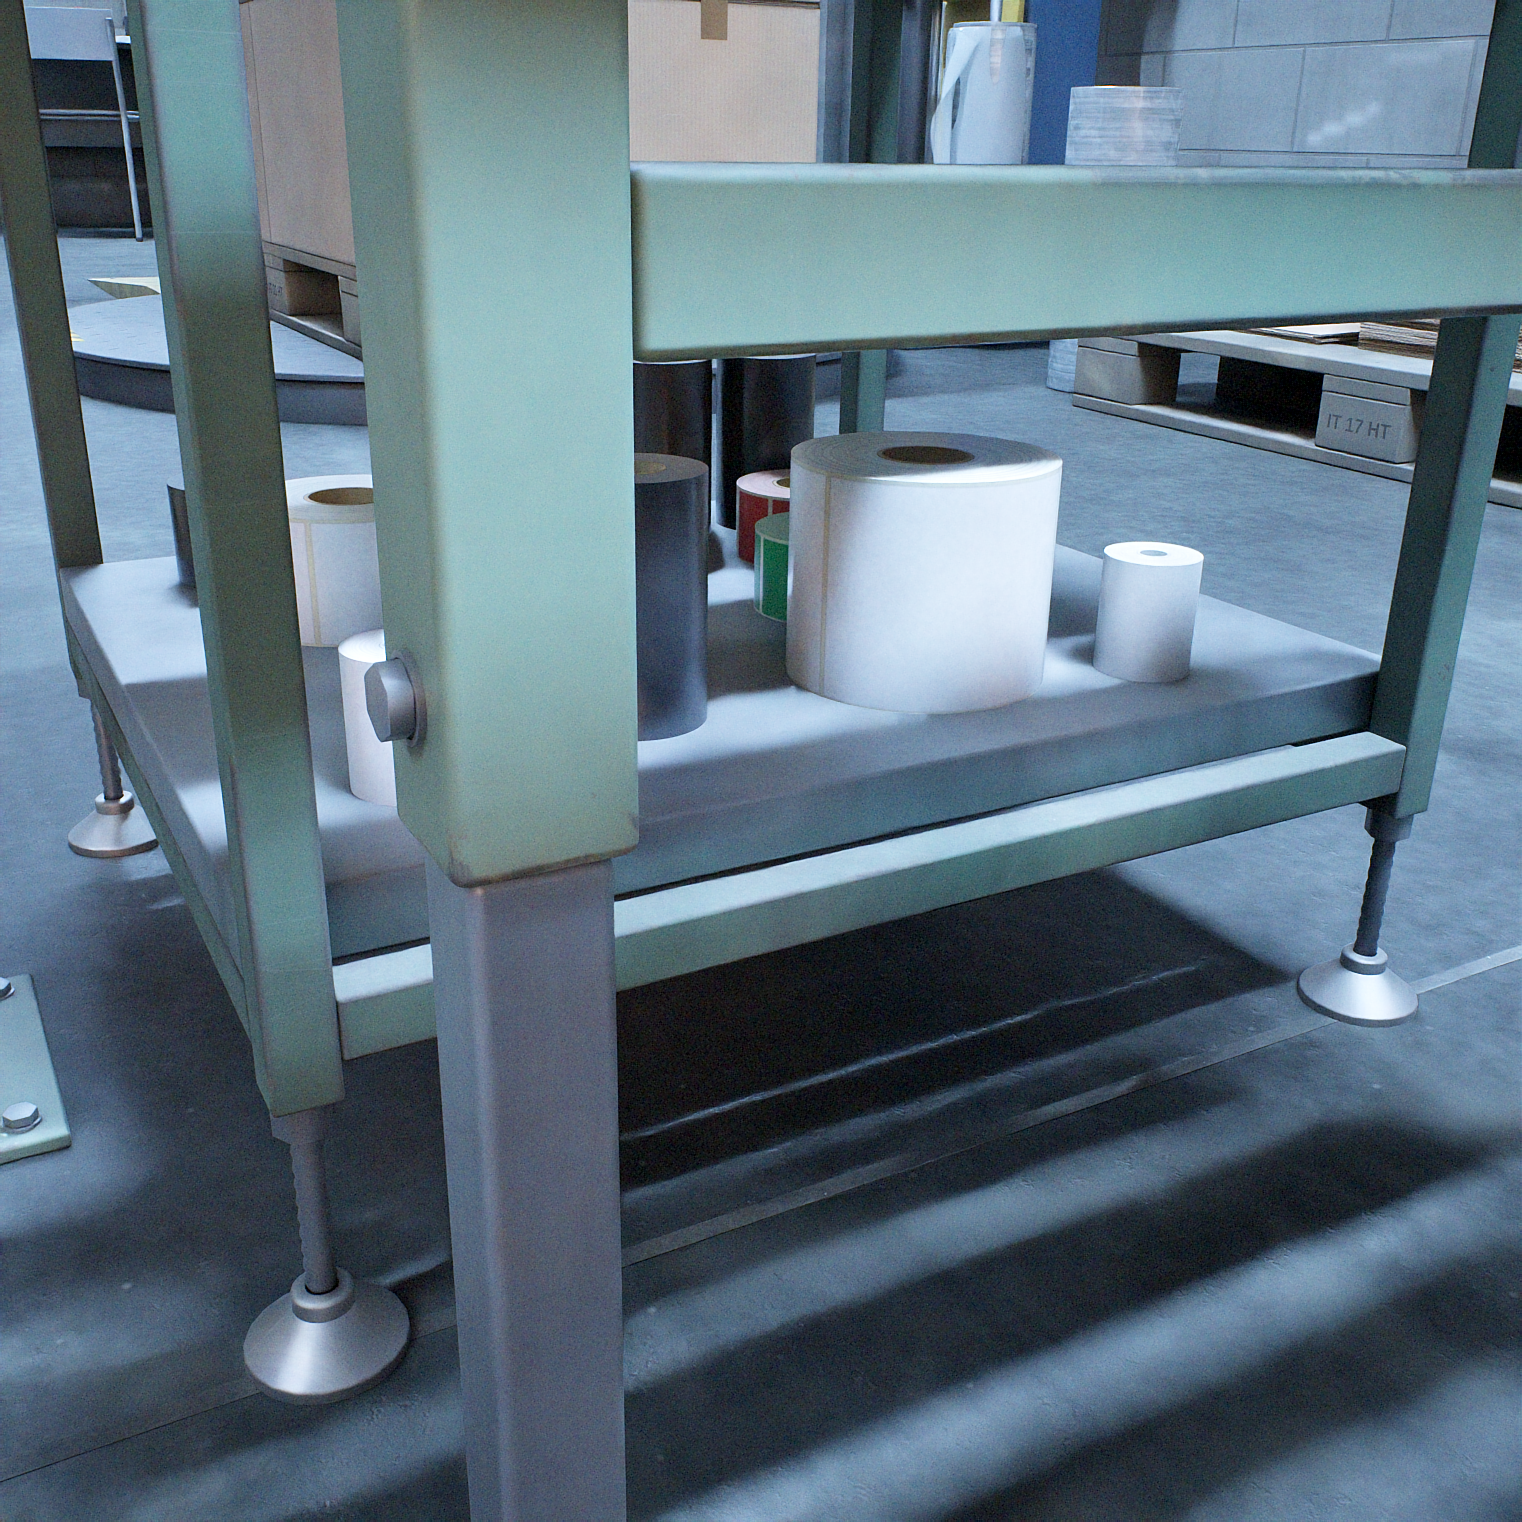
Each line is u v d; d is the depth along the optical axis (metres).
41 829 0.997
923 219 0.264
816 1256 0.629
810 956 0.859
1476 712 1.248
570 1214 0.301
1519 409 2.281
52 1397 0.553
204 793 0.602
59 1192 0.659
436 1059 0.758
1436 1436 0.547
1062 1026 0.796
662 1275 0.617
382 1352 0.565
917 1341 0.586
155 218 0.430
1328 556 1.712
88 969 0.833
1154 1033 0.791
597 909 0.281
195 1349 0.576
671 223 0.243
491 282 0.230
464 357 0.232
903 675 0.693
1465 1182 0.681
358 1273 0.616
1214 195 0.293
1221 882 0.954
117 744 0.772
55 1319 0.589
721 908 0.586
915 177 0.261
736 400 0.986
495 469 0.240
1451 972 0.854
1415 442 2.100
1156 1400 0.560
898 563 0.675
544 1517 0.325
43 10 5.607
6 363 2.907
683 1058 0.762
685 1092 0.735
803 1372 0.570
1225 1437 0.545
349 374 2.340
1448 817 1.052
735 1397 0.558
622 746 0.268
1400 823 0.778
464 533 0.241
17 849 0.969
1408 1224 0.654
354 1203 0.656
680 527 0.635
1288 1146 0.704
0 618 1.417
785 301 0.257
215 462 0.443
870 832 0.642
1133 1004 0.817
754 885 0.603
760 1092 0.736
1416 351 2.183
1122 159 2.611
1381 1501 0.520
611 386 0.244
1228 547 1.743
